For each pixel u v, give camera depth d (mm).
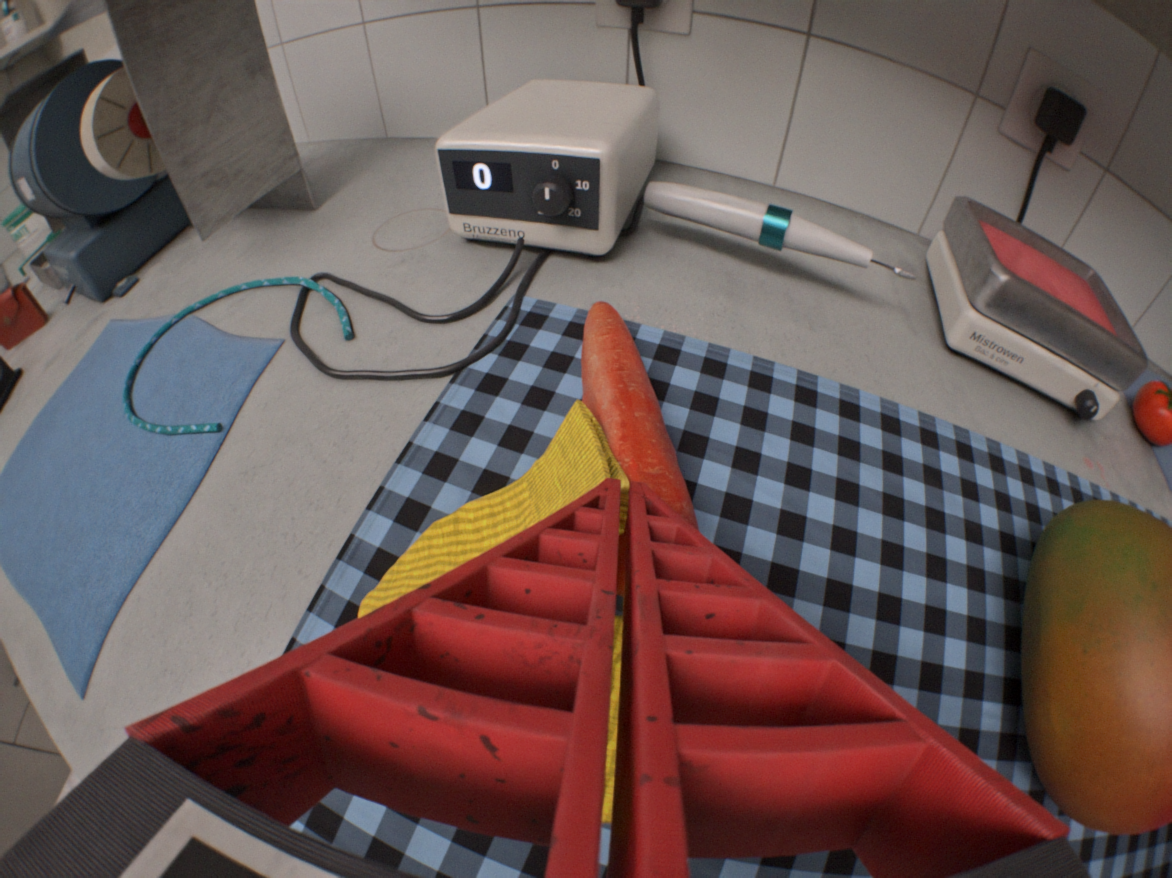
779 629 58
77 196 231
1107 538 100
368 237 327
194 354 255
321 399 231
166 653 147
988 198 293
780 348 255
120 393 237
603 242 279
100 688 129
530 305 271
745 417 224
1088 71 158
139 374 247
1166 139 144
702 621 64
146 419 223
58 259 273
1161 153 155
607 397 184
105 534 175
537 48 345
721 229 275
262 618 162
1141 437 222
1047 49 169
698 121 361
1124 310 275
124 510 185
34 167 179
